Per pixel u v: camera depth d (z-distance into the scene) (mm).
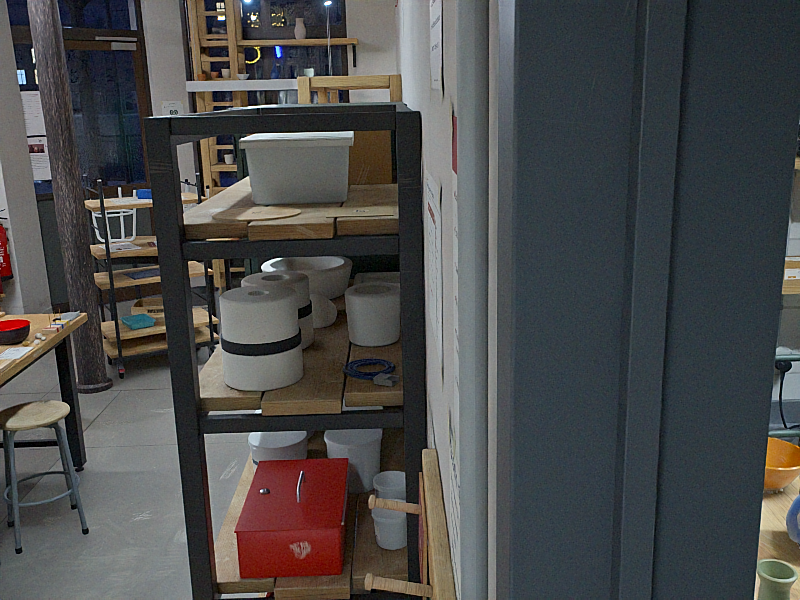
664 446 335
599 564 349
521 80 297
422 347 1400
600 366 326
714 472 338
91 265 5089
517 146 303
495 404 429
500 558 379
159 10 7200
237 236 1387
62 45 4767
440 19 766
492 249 422
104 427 4645
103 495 3847
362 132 1881
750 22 293
